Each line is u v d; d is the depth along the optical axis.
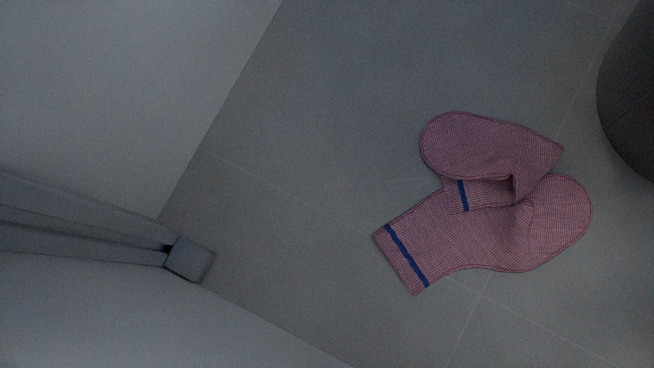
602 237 0.720
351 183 0.727
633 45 0.603
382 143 0.735
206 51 0.608
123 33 0.443
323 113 0.740
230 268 0.710
